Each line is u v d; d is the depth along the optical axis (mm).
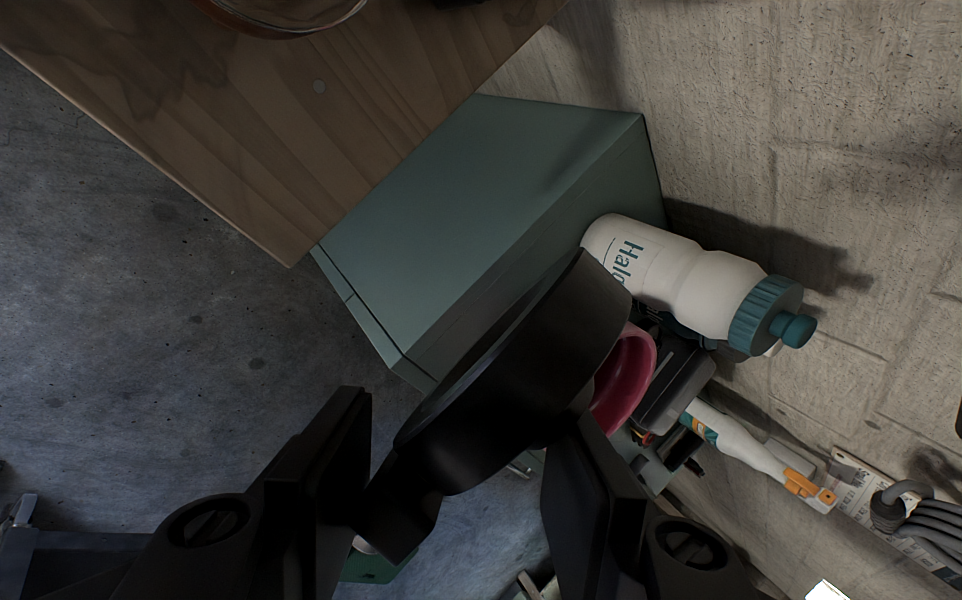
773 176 356
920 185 276
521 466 2347
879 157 282
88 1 193
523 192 437
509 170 474
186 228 986
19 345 920
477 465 68
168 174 237
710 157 392
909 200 288
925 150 259
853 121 277
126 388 1075
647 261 381
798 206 360
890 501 440
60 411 1020
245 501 59
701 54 321
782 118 311
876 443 552
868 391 481
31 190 821
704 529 61
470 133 575
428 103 296
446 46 285
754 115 326
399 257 487
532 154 469
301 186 277
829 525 962
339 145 278
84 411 1048
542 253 427
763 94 308
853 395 509
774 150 336
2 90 744
